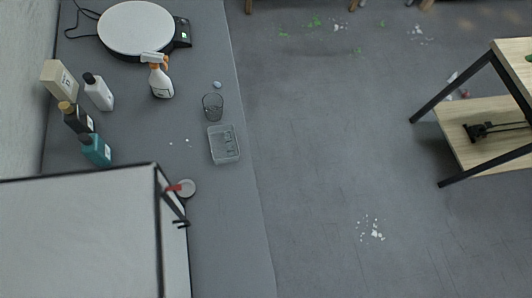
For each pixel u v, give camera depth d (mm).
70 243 493
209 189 992
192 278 868
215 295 858
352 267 1687
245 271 898
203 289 860
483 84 2493
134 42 1131
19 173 857
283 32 2413
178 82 1157
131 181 553
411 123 2202
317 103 2153
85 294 466
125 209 529
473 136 1901
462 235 1873
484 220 1942
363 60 2410
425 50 2572
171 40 1183
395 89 2325
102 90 972
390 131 2142
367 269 1695
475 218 1939
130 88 1114
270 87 2152
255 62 2233
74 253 488
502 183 2089
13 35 920
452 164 2097
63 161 959
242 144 1082
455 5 2912
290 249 1680
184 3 1346
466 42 2696
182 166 1012
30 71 979
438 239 1838
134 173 560
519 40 1521
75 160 966
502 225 1946
